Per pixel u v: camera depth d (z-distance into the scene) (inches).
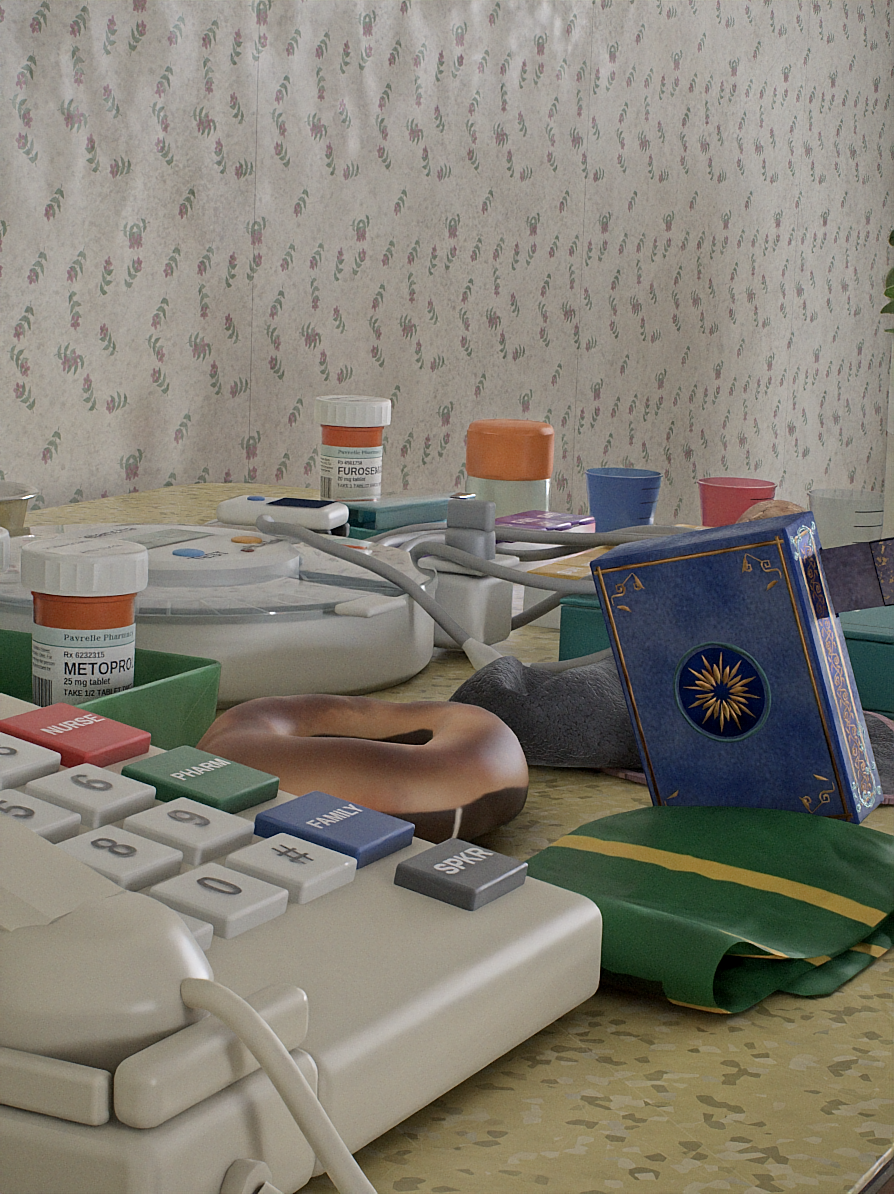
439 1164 21.69
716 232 95.38
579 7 82.82
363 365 72.80
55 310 59.60
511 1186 21.29
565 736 35.02
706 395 96.27
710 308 95.67
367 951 22.97
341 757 30.19
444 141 75.64
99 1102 18.57
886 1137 22.66
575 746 35.05
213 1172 19.14
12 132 57.45
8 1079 18.88
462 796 30.49
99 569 34.34
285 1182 20.14
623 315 88.62
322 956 22.67
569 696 35.12
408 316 74.85
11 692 37.81
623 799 34.14
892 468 50.66
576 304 85.09
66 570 34.30
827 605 30.66
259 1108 19.66
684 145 91.78
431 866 24.74
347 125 70.54
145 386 63.22
